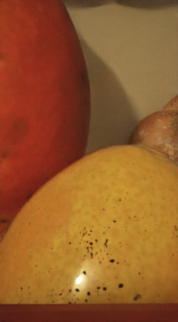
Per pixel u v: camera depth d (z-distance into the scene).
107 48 0.348
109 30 0.349
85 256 0.119
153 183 0.127
